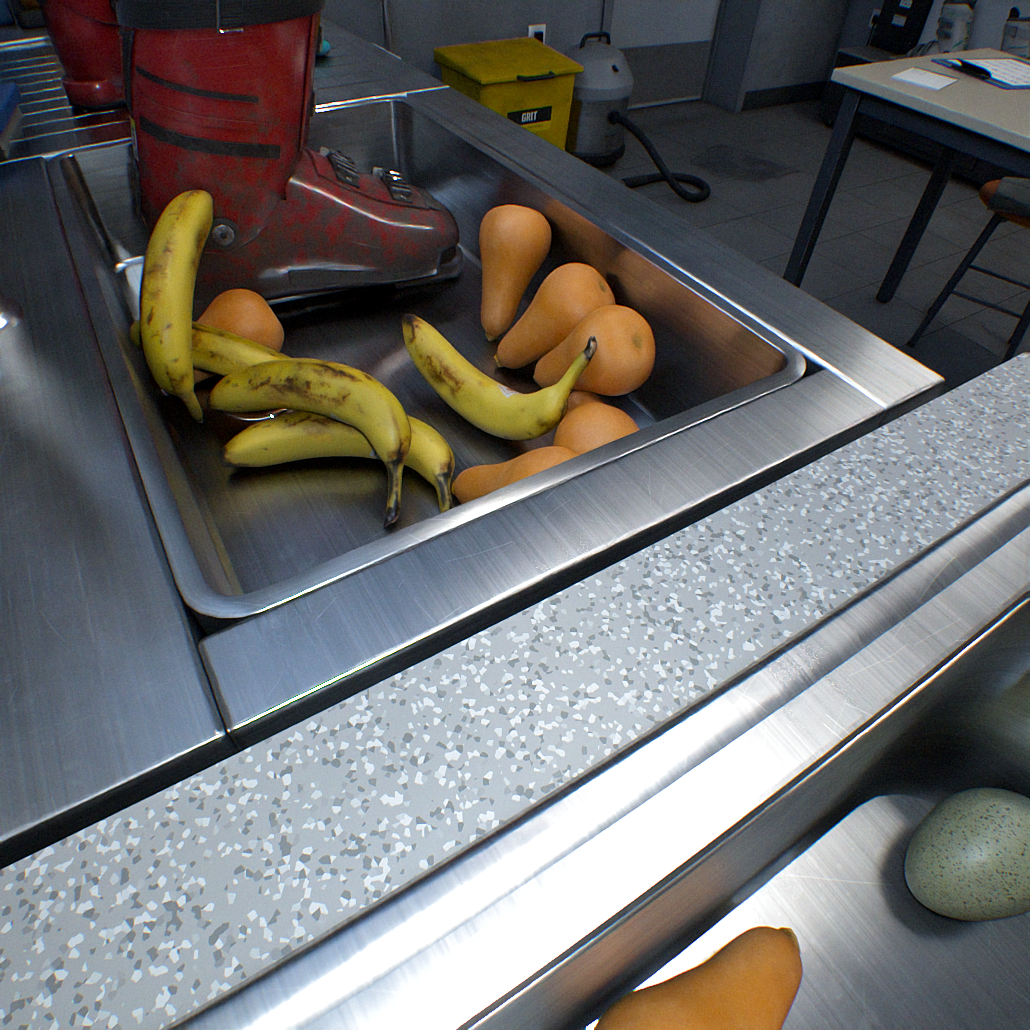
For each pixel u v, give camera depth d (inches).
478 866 7.11
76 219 21.07
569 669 8.94
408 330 22.18
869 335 17.75
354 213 24.04
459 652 9.06
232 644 10.77
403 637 10.98
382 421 18.17
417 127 29.81
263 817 7.51
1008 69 59.47
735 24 128.37
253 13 18.09
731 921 12.72
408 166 32.00
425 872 7.15
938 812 12.79
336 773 7.89
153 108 19.36
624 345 18.99
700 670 8.99
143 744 9.59
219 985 6.39
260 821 7.48
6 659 10.40
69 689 10.11
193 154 20.30
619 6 118.64
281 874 7.11
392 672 11.11
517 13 101.06
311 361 18.92
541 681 8.81
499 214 22.65
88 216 26.40
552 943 6.69
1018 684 11.91
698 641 9.30
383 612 11.30
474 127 27.63
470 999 6.34
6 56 34.72
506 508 13.02
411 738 8.22
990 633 9.59
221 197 21.47
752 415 15.22
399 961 6.52
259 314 22.06
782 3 125.40
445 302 27.04
